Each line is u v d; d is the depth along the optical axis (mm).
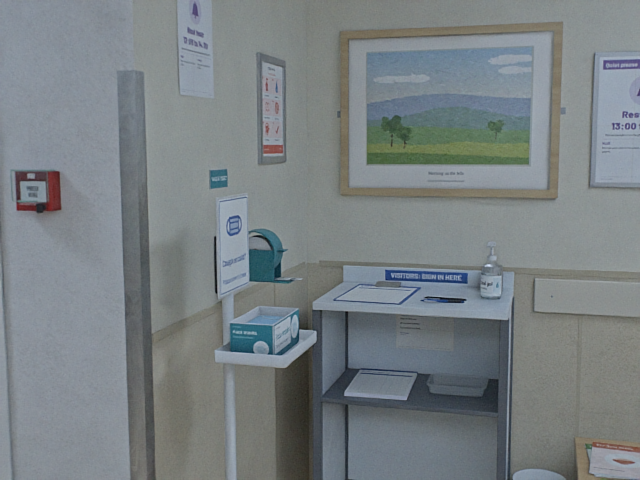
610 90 2675
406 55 2850
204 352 2141
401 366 2931
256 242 2164
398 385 2728
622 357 2770
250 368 2482
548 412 2862
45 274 1859
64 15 1770
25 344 1896
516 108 2766
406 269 2901
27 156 1837
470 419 2882
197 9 2036
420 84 2848
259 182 2513
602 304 2754
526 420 2887
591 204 2742
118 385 1838
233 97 2287
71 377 1871
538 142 2759
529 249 2816
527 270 2822
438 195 2865
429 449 2937
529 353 2857
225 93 2230
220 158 2209
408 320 2904
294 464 2956
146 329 1820
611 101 2678
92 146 1787
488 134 2802
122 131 1760
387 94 2885
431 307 2492
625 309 2735
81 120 1787
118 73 1747
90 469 1885
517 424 2897
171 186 1926
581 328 2795
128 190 1773
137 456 1843
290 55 2776
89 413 1869
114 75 1752
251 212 2452
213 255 2181
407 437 2956
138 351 1811
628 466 2499
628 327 2753
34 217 1850
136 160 1758
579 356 2808
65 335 1863
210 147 2141
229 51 2249
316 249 3034
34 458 1926
